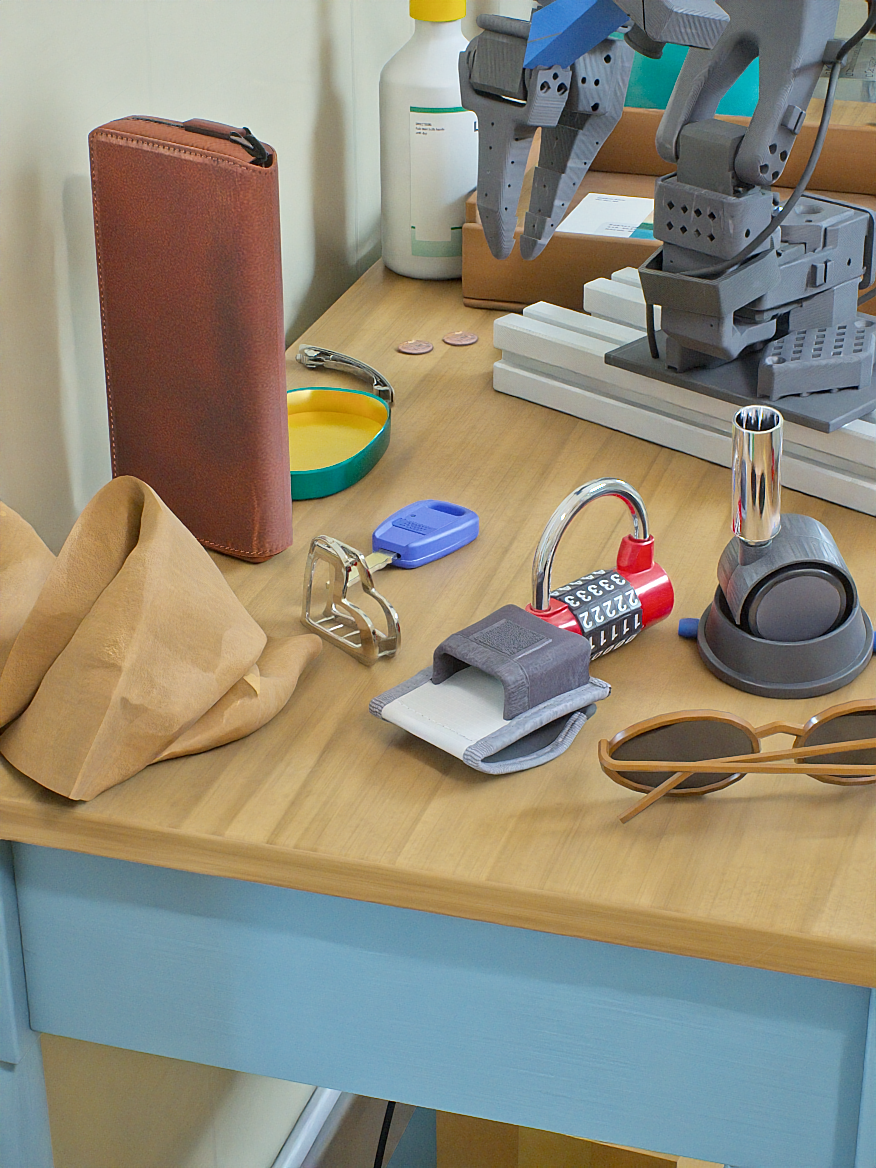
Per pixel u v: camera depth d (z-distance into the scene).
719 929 0.873
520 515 1.174
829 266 1.194
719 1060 0.928
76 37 1.124
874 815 0.932
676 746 0.926
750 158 1.116
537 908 0.893
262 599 1.096
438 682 0.983
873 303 1.353
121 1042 1.015
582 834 0.921
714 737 0.925
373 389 1.301
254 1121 1.576
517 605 1.090
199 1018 0.997
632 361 1.226
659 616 1.053
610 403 1.259
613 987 0.928
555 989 0.936
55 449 1.161
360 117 1.521
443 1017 0.958
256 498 1.106
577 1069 0.950
